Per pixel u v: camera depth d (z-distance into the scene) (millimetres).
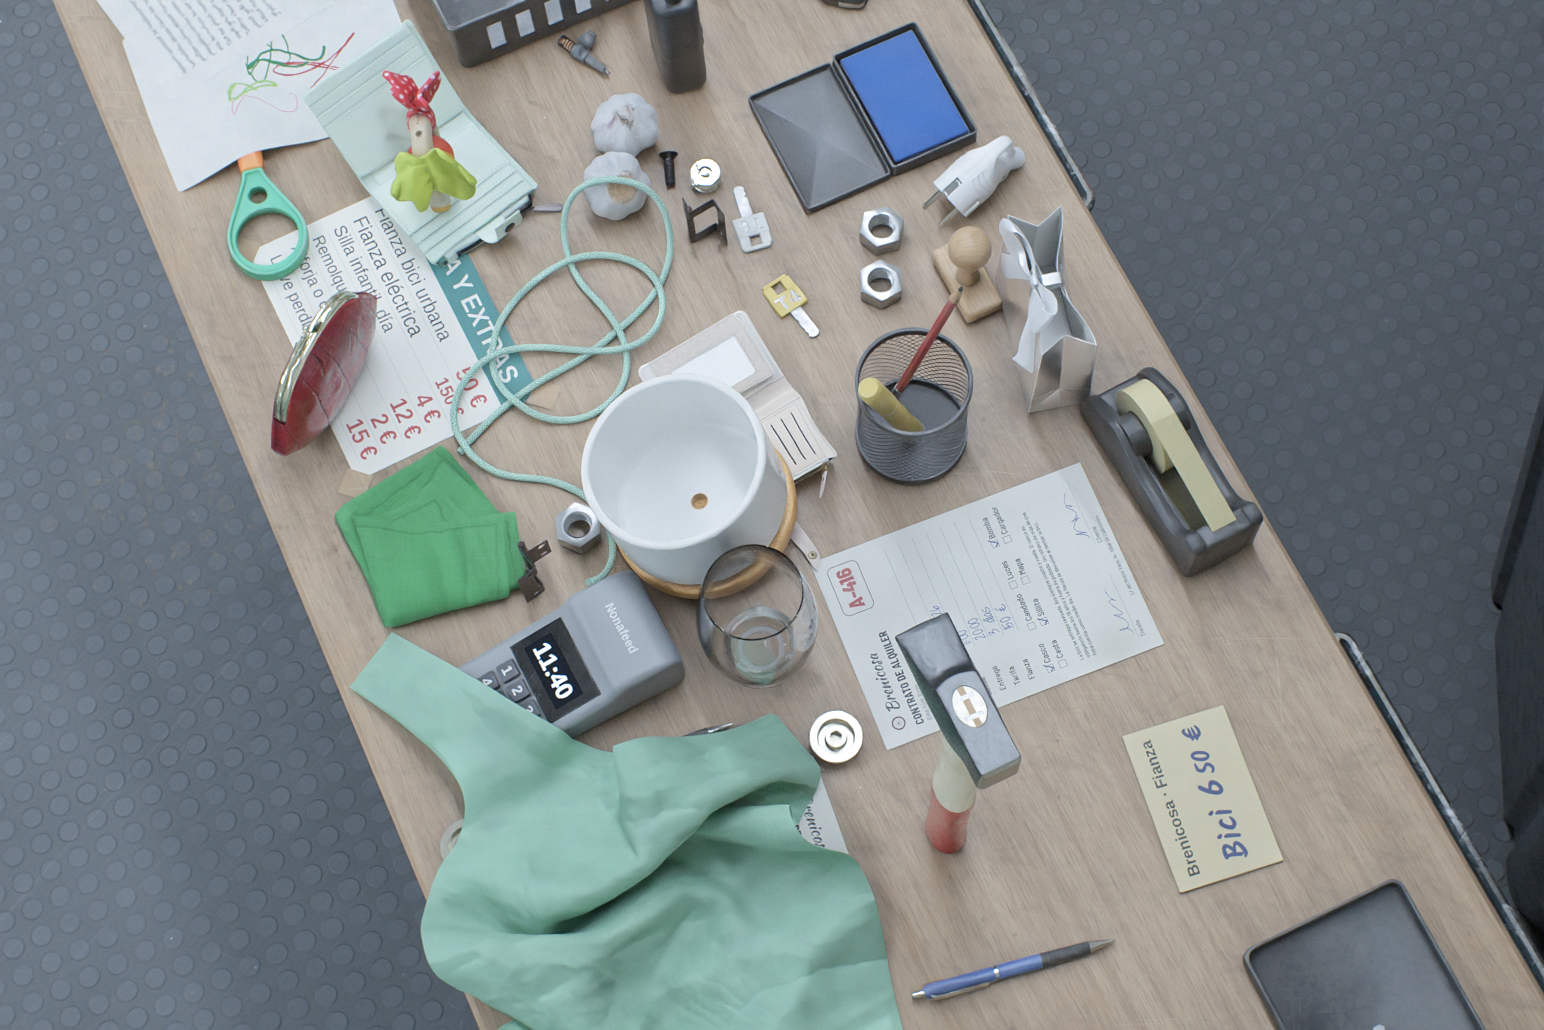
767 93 1806
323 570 1683
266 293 1762
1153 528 1672
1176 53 2867
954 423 1610
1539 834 2239
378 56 1754
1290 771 1612
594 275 1760
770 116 1801
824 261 1759
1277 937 1557
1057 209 1659
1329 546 2638
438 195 1727
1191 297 2751
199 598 2653
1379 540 2639
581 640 1611
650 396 1627
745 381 1702
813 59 1821
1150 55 2867
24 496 2703
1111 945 1574
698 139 1799
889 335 1629
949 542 1676
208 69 1830
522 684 1612
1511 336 2723
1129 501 1685
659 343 1739
